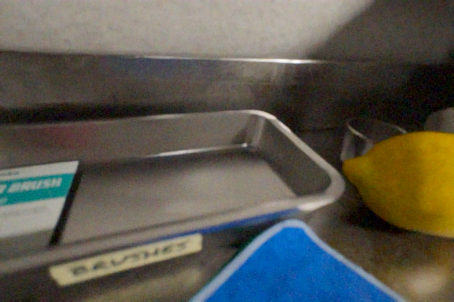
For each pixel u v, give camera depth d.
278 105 0.269
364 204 0.194
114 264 0.115
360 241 0.161
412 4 0.287
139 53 0.199
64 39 0.194
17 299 0.108
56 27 0.188
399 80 0.312
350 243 0.159
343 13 0.263
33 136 0.178
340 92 0.289
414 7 0.290
